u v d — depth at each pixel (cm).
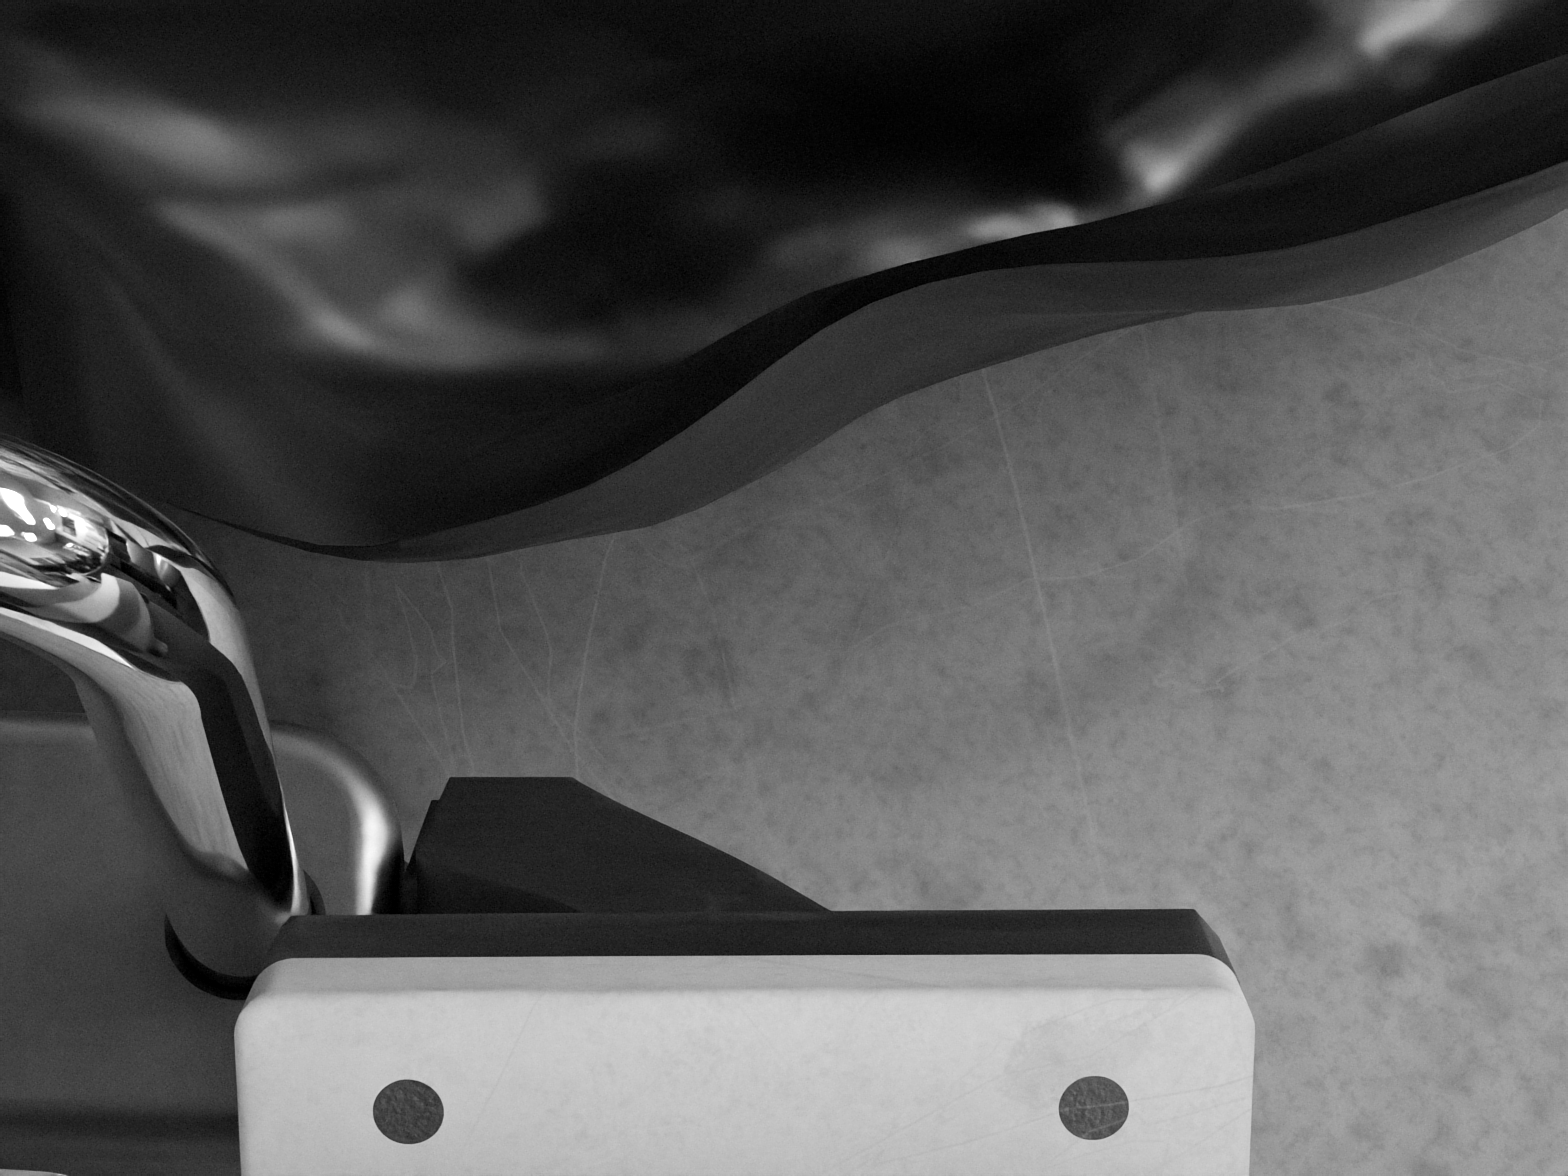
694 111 22.1
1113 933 13.1
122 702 13.1
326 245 22.0
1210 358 24.5
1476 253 25.1
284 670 22.8
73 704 22.5
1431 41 25.3
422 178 22.0
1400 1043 22.7
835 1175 12.7
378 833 18.1
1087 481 24.0
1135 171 24.3
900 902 22.6
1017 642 23.5
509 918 13.3
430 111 21.7
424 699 22.8
